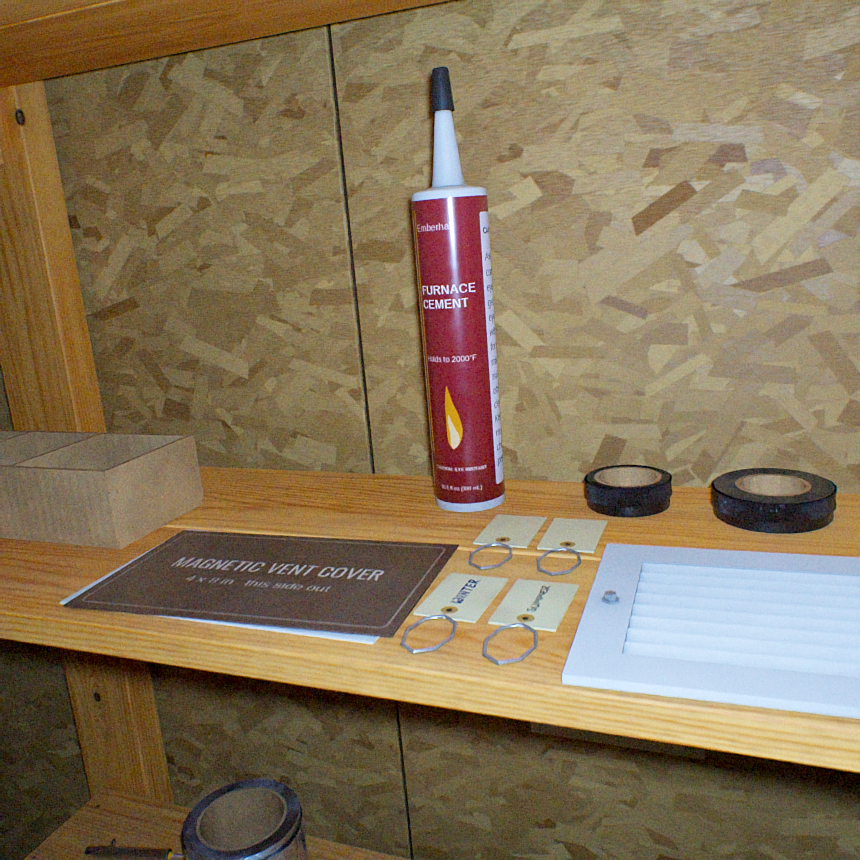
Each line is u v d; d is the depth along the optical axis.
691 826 0.705
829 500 0.482
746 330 0.587
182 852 0.795
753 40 0.540
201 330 0.763
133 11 0.517
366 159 0.660
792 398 0.587
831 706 0.306
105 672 0.859
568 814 0.749
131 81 0.723
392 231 0.668
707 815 0.697
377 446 0.725
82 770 0.994
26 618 0.457
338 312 0.705
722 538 0.483
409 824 0.831
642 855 0.731
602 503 0.532
